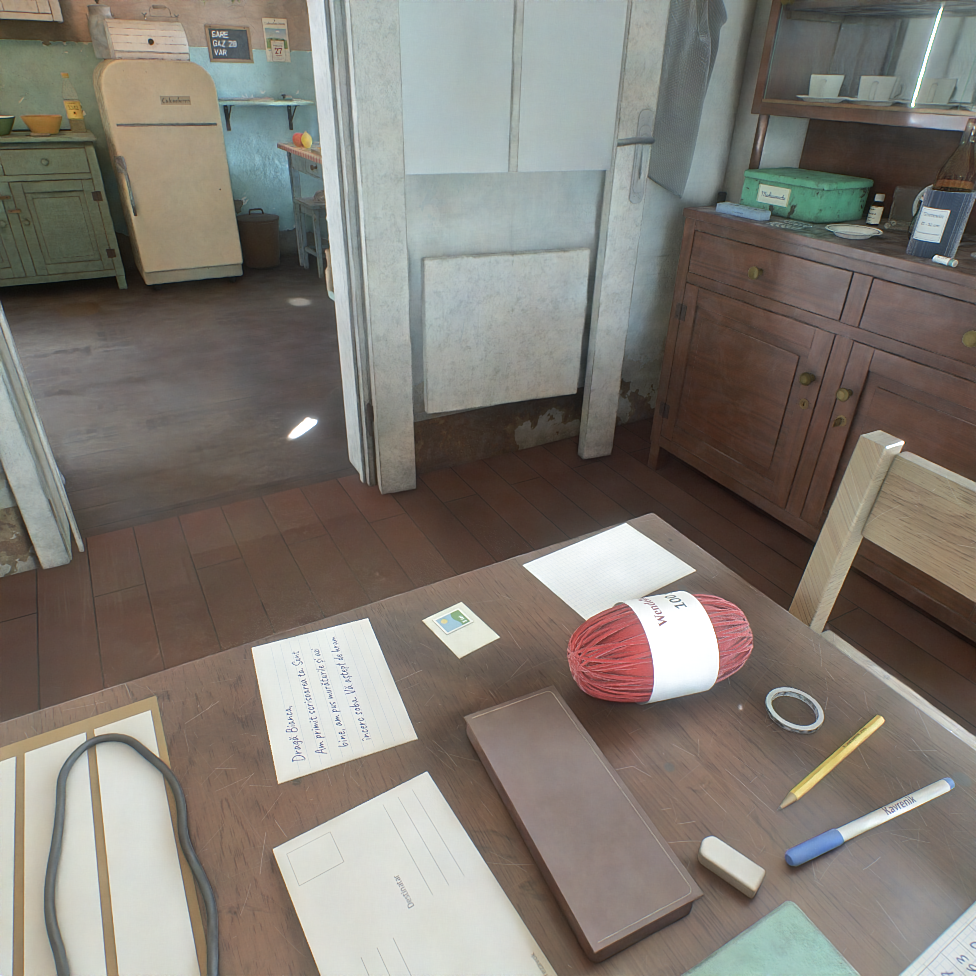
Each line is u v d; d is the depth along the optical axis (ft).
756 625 2.167
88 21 12.287
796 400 6.112
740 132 7.682
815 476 6.127
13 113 12.843
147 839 1.519
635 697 1.780
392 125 5.676
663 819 1.597
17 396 5.705
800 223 6.000
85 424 8.671
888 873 1.502
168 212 12.877
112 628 5.596
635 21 5.966
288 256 16.380
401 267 6.272
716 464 7.143
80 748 1.692
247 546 6.585
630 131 6.426
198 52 13.774
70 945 1.334
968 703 5.152
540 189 6.929
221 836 1.535
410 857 1.494
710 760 1.737
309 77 14.915
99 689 5.055
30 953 1.321
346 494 7.423
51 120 12.293
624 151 6.499
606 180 6.696
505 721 1.752
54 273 13.056
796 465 6.276
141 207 12.632
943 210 4.855
